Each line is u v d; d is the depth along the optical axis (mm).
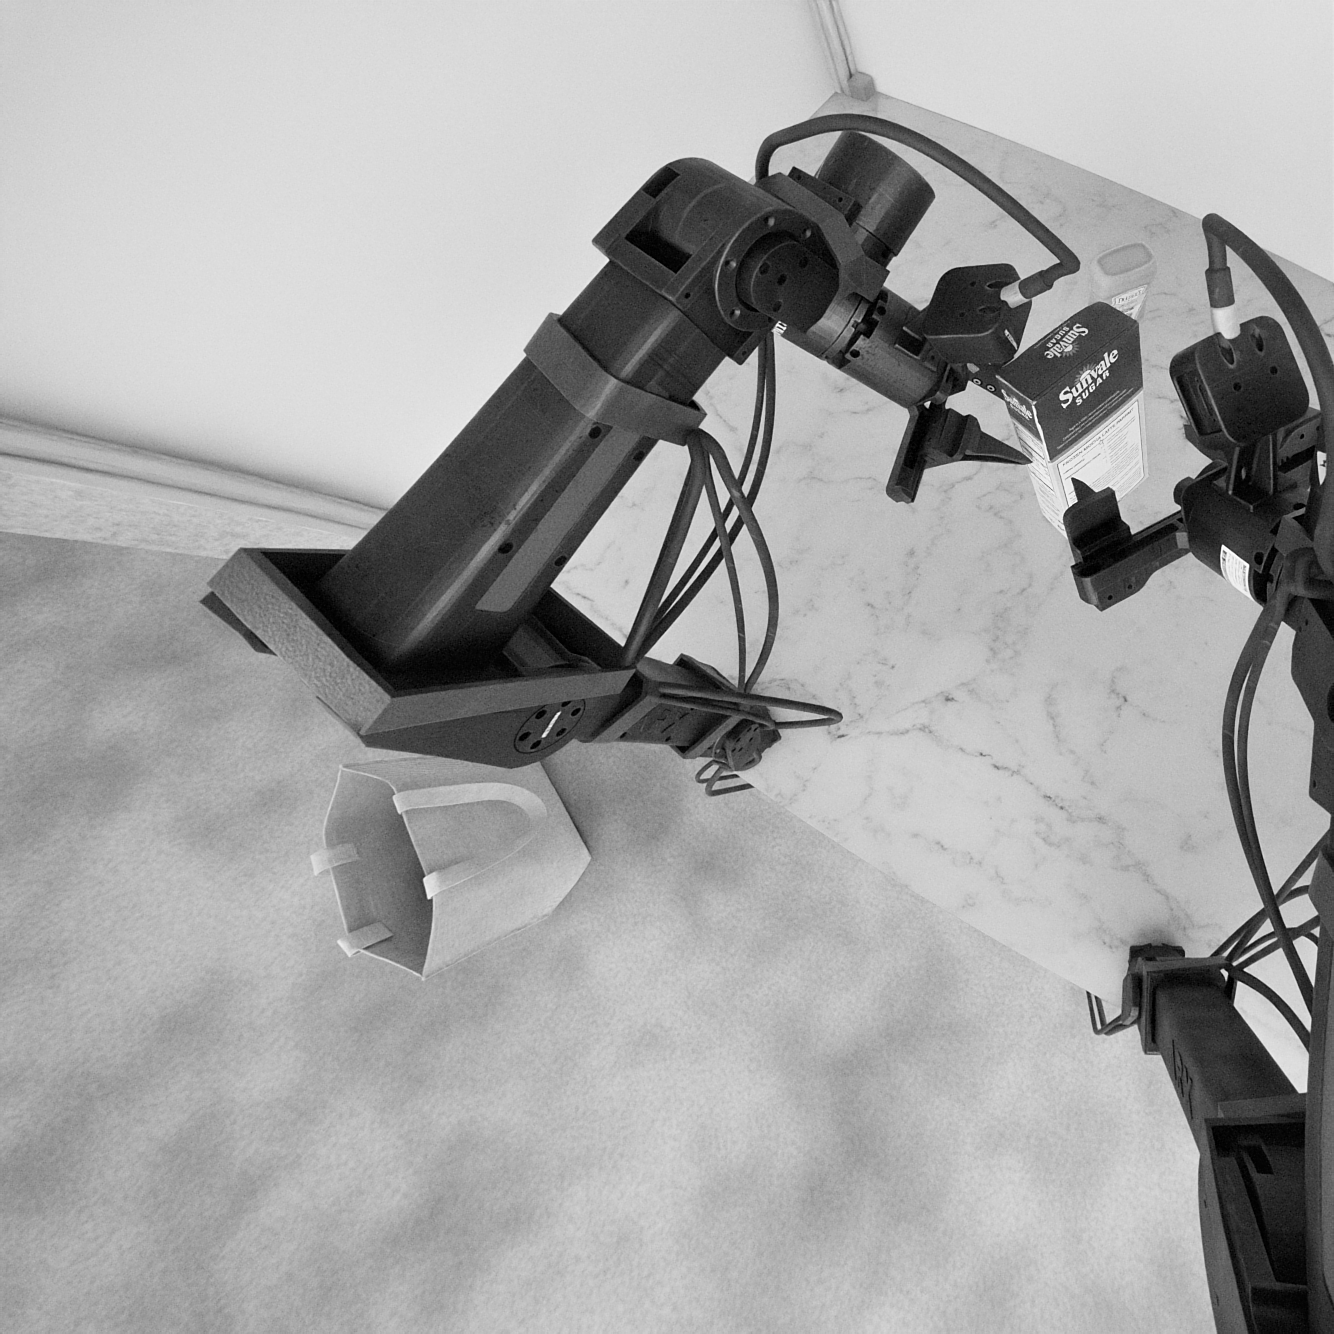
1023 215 263
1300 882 602
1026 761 636
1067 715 650
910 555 695
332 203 485
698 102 713
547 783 1394
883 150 304
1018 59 740
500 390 237
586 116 609
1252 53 597
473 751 254
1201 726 647
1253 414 257
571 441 234
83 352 434
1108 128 772
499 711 254
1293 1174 236
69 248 414
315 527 550
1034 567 693
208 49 419
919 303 788
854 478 720
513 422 233
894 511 709
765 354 399
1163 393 755
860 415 743
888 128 244
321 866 1047
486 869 1142
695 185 249
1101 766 635
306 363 514
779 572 688
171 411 472
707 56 692
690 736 470
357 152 484
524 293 641
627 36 607
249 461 516
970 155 864
